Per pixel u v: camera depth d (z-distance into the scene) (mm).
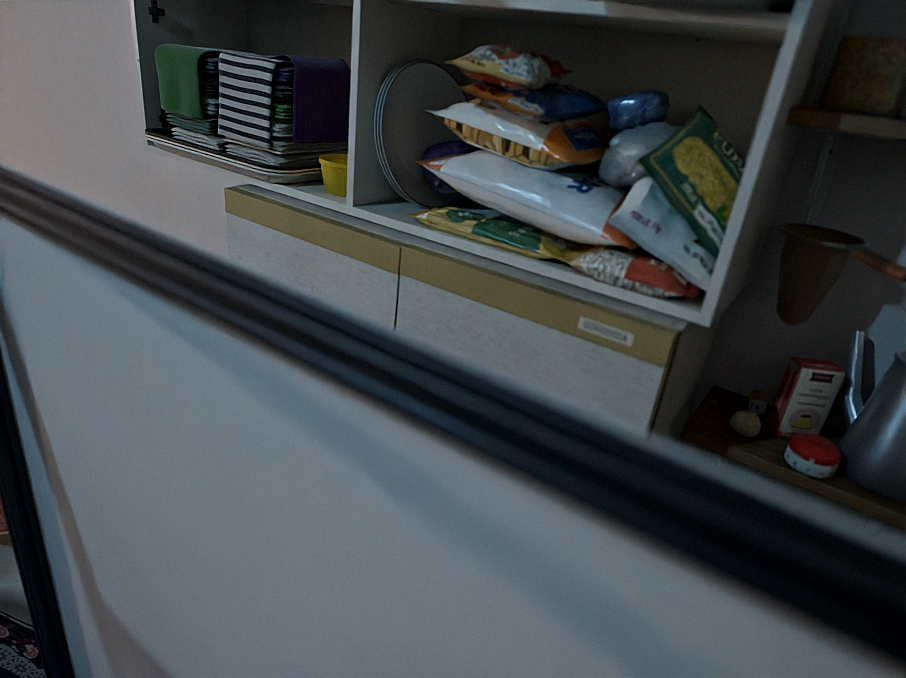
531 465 289
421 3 921
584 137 900
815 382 891
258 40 1441
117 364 584
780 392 934
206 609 631
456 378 325
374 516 420
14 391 782
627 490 262
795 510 249
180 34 1326
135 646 798
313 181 1203
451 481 366
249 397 468
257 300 378
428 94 1088
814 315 952
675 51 948
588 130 926
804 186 909
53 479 794
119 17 1726
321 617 501
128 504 671
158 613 714
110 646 862
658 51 962
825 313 943
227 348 465
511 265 916
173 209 1853
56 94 2042
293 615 527
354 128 1002
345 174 1091
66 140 2093
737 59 905
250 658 604
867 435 832
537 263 884
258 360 446
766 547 234
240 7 1419
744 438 919
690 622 298
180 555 629
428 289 942
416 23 1037
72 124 2040
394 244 955
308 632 521
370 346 339
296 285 1116
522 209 877
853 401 902
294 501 474
